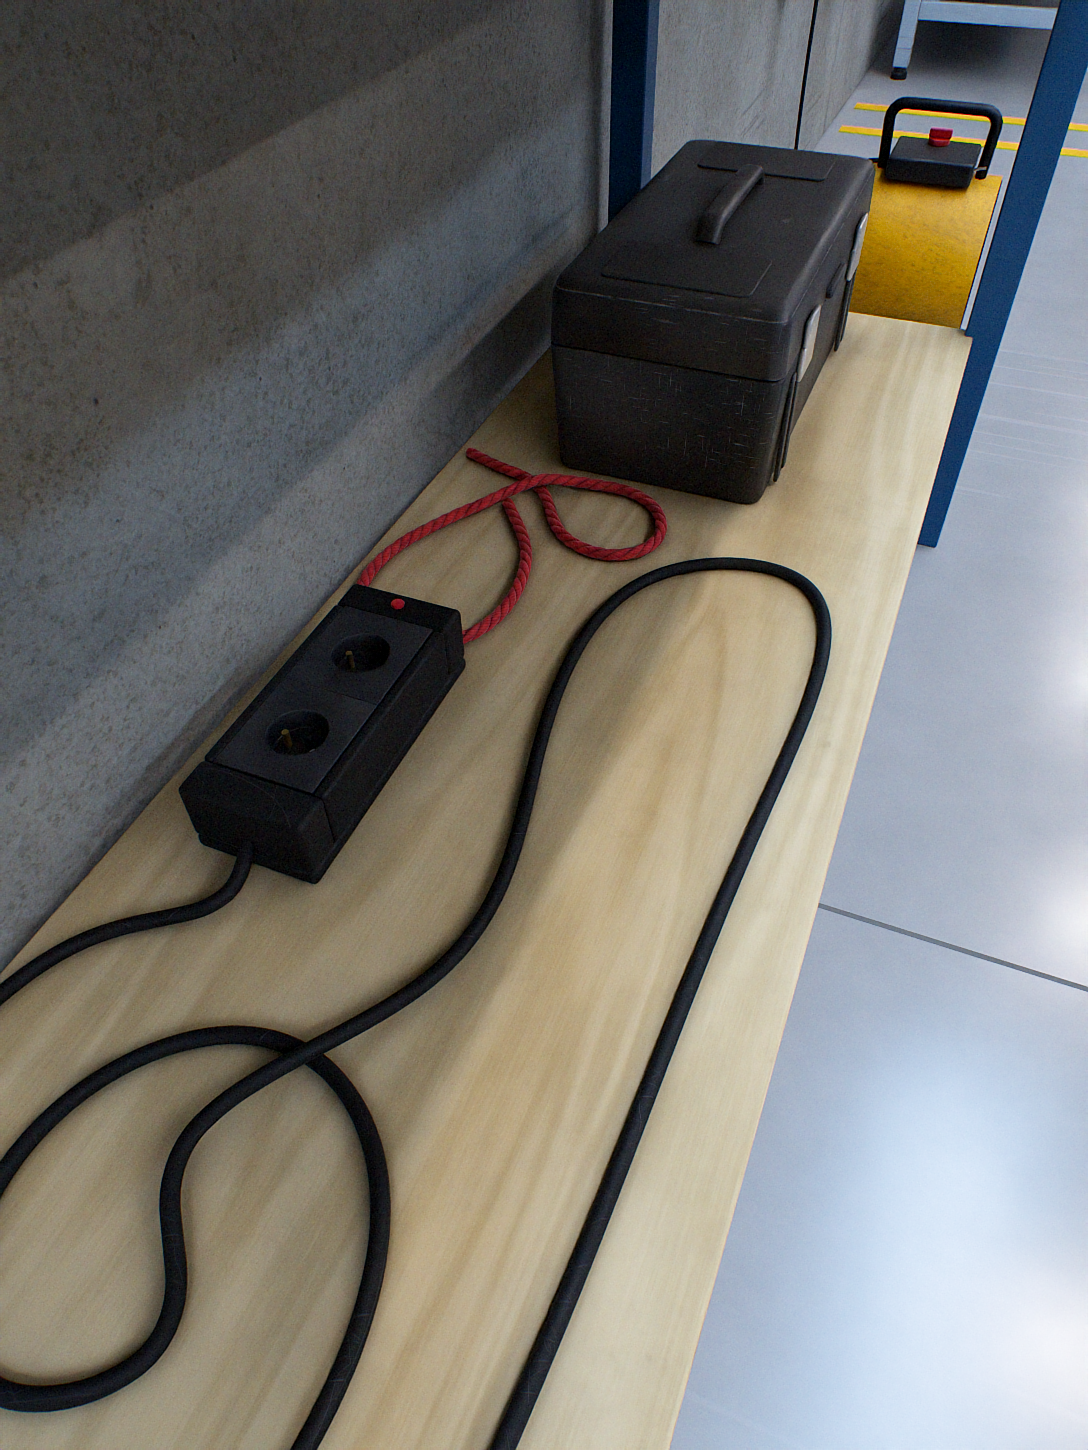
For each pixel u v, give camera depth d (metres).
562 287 0.848
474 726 0.739
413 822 0.679
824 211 0.936
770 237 0.897
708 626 0.812
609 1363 0.462
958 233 1.465
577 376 0.895
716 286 0.824
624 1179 0.511
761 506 0.925
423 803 0.690
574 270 0.855
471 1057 0.564
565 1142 0.531
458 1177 0.519
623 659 0.786
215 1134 0.536
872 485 0.946
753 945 0.610
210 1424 0.448
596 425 0.925
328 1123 0.540
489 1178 0.519
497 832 0.672
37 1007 0.589
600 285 0.838
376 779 0.682
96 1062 0.565
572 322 0.862
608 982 0.594
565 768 0.710
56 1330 0.474
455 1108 0.544
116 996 0.593
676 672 0.775
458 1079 0.555
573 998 0.588
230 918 0.629
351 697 0.680
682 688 0.763
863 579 0.850
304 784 0.627
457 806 0.688
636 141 1.142
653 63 1.106
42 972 0.601
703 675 0.773
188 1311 0.479
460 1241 0.498
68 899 0.641
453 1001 0.588
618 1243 0.496
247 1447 0.442
